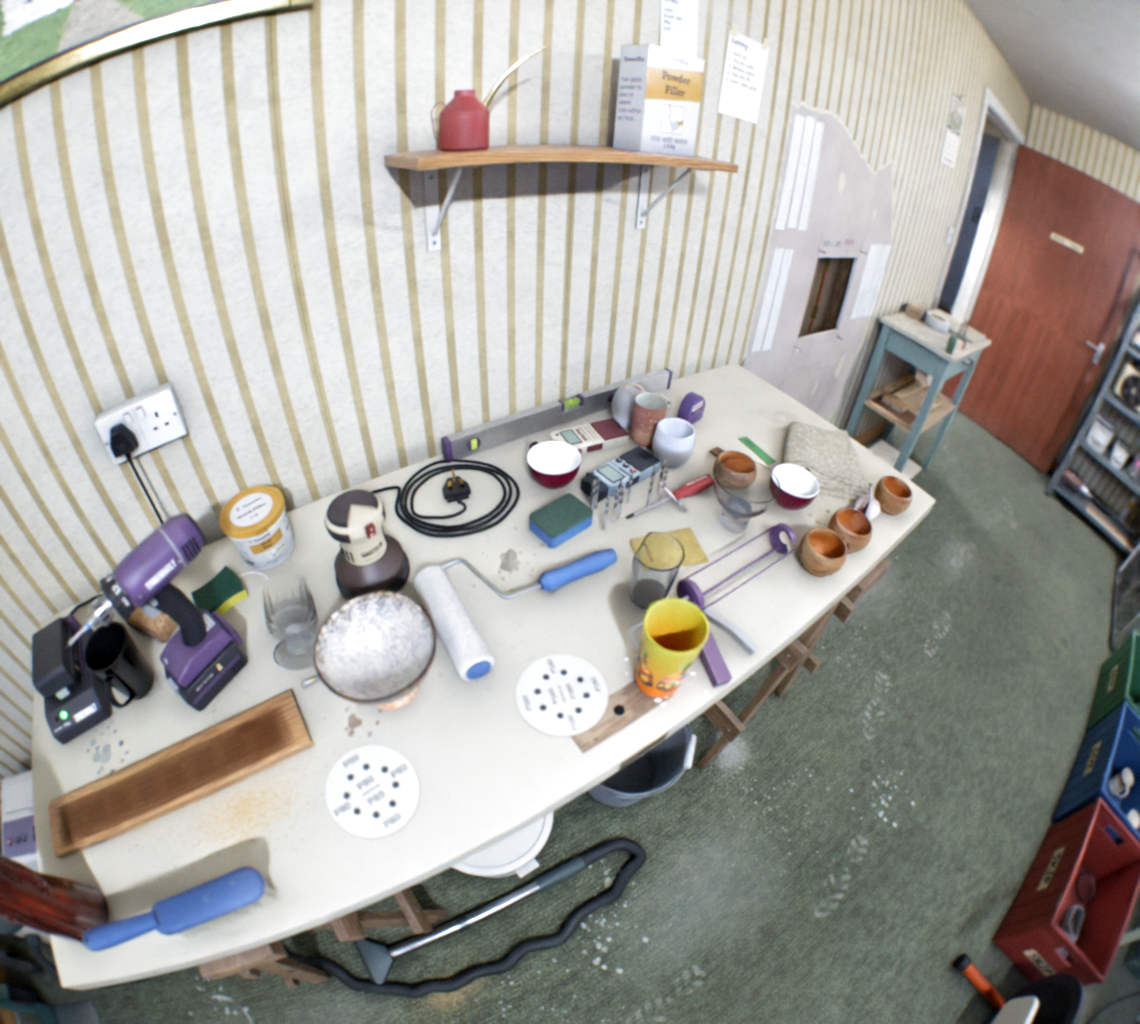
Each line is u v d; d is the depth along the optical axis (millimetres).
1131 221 1404
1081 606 1747
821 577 830
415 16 511
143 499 716
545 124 746
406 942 921
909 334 1751
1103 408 2129
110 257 478
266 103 490
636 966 932
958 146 1481
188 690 553
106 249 467
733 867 1122
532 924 1011
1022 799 1131
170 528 502
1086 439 2111
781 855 1136
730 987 874
